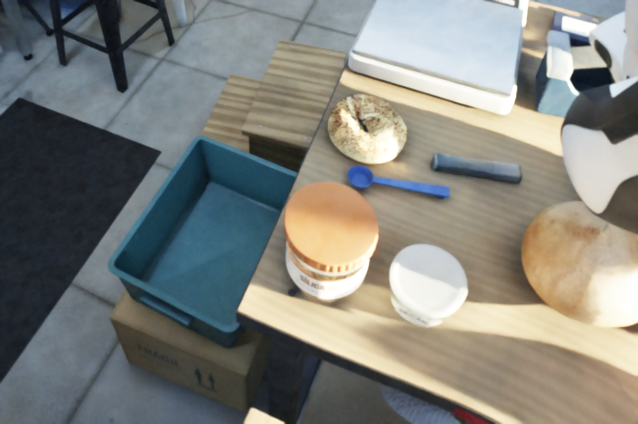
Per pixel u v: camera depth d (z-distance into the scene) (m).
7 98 2.172
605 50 0.502
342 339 0.615
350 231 0.611
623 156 0.310
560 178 0.764
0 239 1.695
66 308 1.526
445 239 0.705
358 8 2.531
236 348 1.185
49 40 2.437
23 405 1.325
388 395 0.907
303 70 1.634
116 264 1.208
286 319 0.636
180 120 2.047
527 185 0.759
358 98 0.848
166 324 1.231
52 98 2.162
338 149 0.816
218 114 1.775
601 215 0.357
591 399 0.556
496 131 0.837
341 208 0.634
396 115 0.822
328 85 1.583
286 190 1.389
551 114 0.852
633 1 0.400
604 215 0.353
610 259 0.562
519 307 0.628
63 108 2.118
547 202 0.736
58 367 1.398
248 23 2.475
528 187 0.757
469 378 0.572
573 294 0.564
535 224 0.632
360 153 0.786
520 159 0.794
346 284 0.618
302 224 0.620
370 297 0.651
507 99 0.834
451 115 0.865
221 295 1.276
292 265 0.638
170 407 1.319
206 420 1.293
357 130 0.801
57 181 1.858
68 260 1.637
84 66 2.297
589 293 0.557
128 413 1.309
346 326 0.626
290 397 0.816
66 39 2.439
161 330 1.221
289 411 0.857
